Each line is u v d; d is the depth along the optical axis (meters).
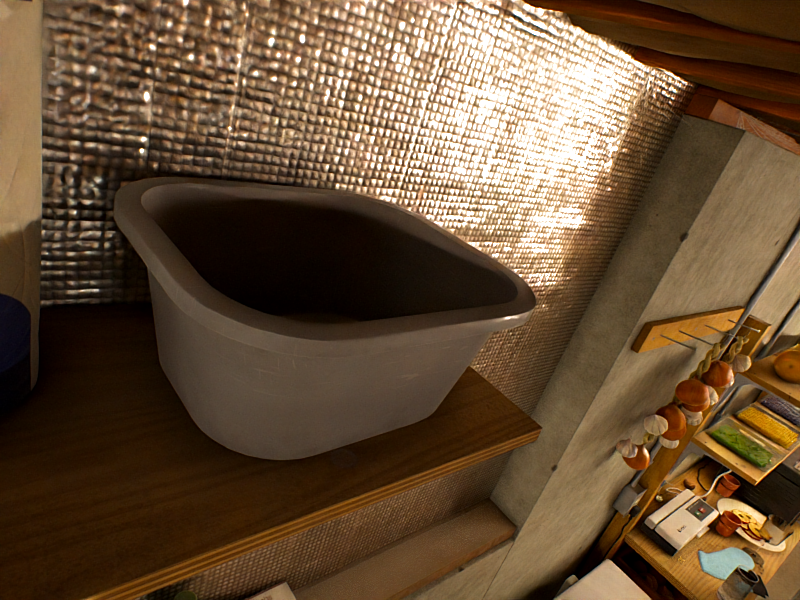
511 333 1.038
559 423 1.256
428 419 0.504
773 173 1.130
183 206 0.473
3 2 0.257
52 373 0.413
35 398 0.386
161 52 0.441
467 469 1.248
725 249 1.198
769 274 1.504
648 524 1.950
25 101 0.289
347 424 0.411
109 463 0.355
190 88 0.468
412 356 0.401
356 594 1.071
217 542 0.327
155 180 0.453
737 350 1.443
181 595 0.755
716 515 2.083
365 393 0.395
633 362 1.218
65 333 0.460
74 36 0.401
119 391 0.417
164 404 0.418
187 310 0.307
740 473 1.646
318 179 0.592
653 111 0.941
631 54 0.819
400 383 0.418
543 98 0.749
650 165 1.031
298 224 0.563
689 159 1.007
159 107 0.461
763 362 1.736
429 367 0.430
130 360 0.453
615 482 1.728
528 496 1.338
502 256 0.888
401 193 0.674
